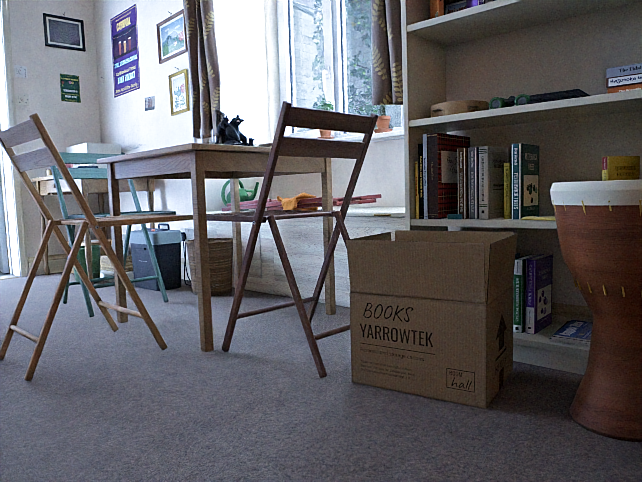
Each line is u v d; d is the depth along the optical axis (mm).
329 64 3089
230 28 3041
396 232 1634
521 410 1201
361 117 1627
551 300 1652
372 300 1360
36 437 1133
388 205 2819
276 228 1551
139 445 1089
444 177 1711
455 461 986
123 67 3663
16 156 1694
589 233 1012
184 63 3114
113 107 3828
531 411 1193
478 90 1830
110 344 1865
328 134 2947
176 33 3139
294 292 1504
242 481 941
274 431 1140
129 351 1773
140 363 1640
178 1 3102
